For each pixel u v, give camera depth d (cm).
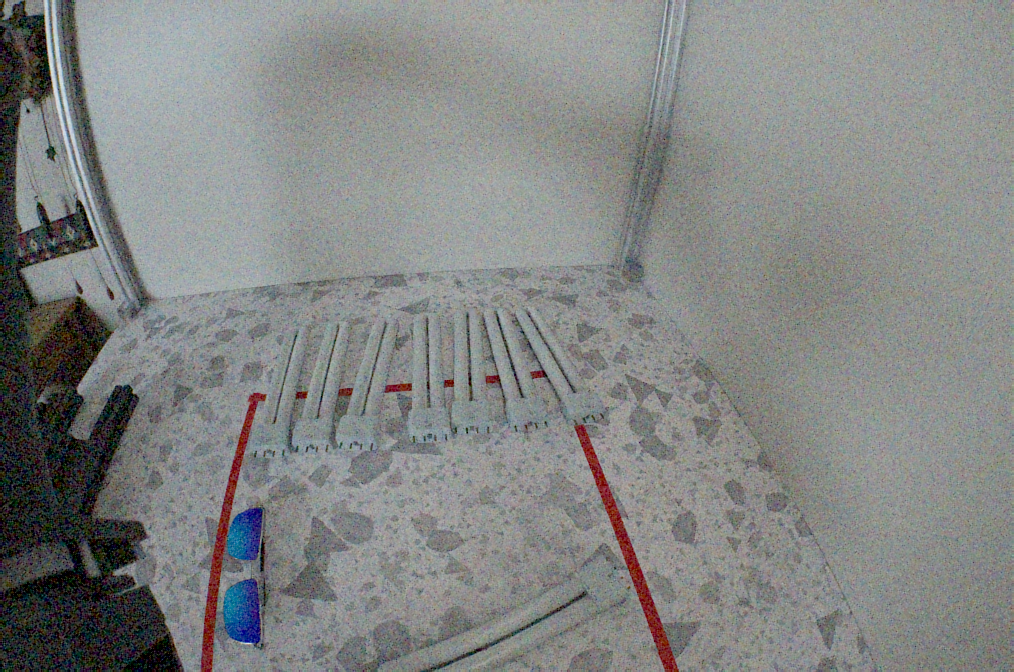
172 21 29.8
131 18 26.5
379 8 37.8
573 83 49.1
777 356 37.7
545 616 26.6
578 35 44.4
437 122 49.8
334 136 47.9
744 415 43.4
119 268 47.1
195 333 49.7
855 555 24.4
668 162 54.6
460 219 60.3
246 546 26.7
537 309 56.2
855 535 25.0
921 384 20.1
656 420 43.5
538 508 34.6
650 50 46.6
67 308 76.4
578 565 30.2
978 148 12.1
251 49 36.7
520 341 53.1
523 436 41.1
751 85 34.5
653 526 33.1
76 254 74.1
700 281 51.2
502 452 39.4
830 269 29.6
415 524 32.5
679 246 55.2
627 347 53.4
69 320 79.5
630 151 57.3
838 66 22.6
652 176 57.9
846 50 21.0
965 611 10.8
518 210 61.1
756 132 35.9
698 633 24.6
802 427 33.9
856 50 20.0
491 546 31.4
